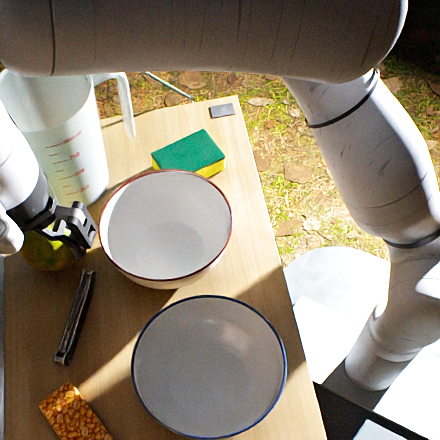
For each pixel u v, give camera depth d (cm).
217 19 35.0
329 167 54.2
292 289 106.4
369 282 105.2
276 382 53.0
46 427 57.2
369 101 49.4
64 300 63.5
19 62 33.8
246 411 54.4
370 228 58.0
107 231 62.4
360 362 89.1
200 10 34.6
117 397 57.8
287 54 37.8
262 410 52.8
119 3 33.2
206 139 68.4
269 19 35.8
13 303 64.1
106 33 33.8
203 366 57.8
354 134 50.4
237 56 37.1
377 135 50.1
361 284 105.2
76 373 59.5
